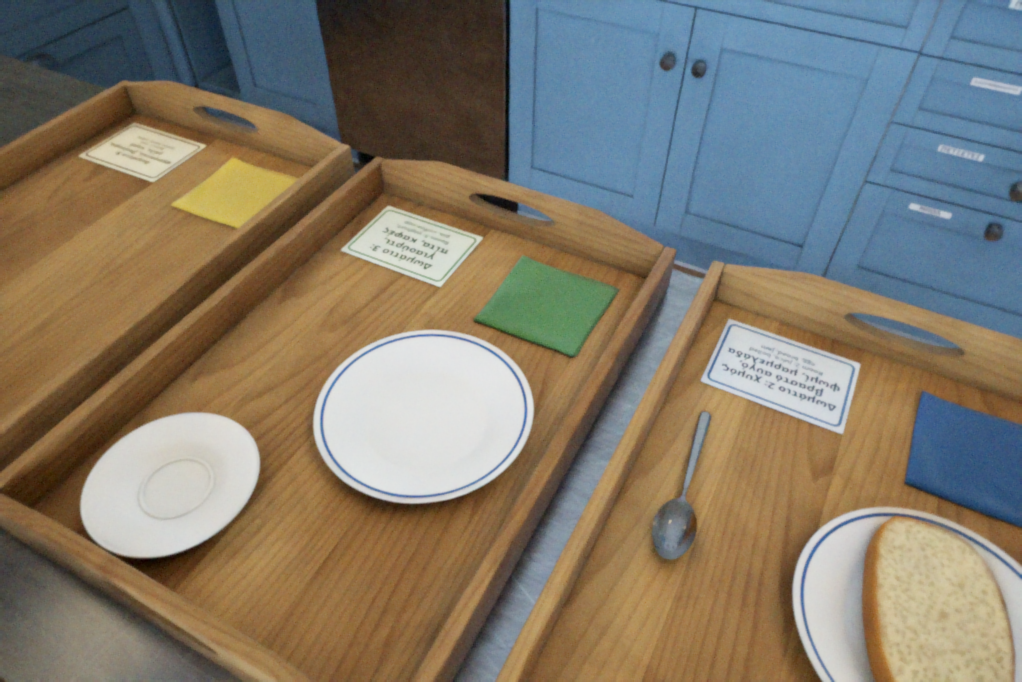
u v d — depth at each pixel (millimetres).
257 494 492
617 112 1776
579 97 1798
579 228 650
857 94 1489
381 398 544
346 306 622
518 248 679
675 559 463
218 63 2496
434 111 2018
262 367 573
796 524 481
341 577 452
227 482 485
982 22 1308
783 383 565
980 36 1323
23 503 475
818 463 515
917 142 1488
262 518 480
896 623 404
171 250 672
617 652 422
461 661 419
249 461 493
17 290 632
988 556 447
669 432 533
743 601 444
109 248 673
